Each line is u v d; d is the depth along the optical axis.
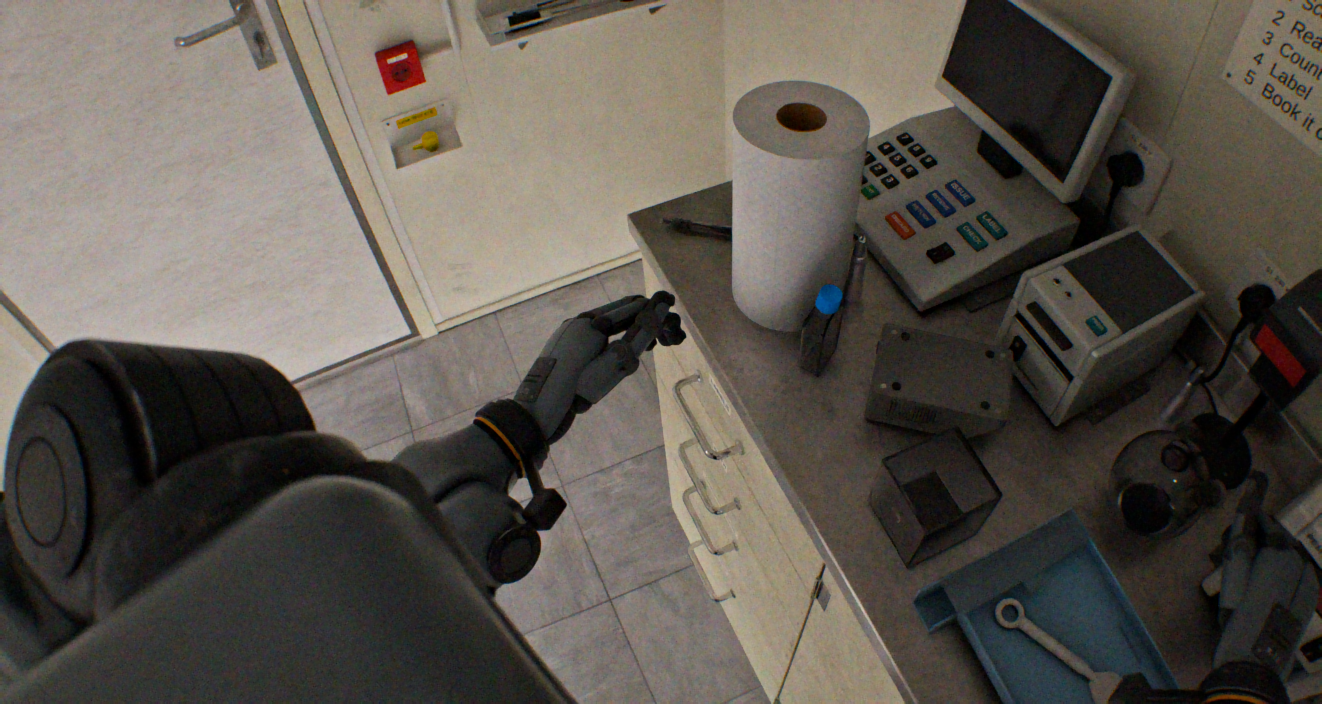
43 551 0.184
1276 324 0.458
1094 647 0.561
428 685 0.132
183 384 0.211
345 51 1.351
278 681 0.129
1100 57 0.657
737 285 0.804
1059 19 0.707
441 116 1.561
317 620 0.137
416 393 1.920
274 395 0.250
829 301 0.691
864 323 0.807
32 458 0.187
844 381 0.764
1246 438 0.687
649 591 1.583
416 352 2.000
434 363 1.975
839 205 0.672
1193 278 0.733
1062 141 0.738
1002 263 0.804
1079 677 0.547
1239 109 0.587
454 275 1.921
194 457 0.189
